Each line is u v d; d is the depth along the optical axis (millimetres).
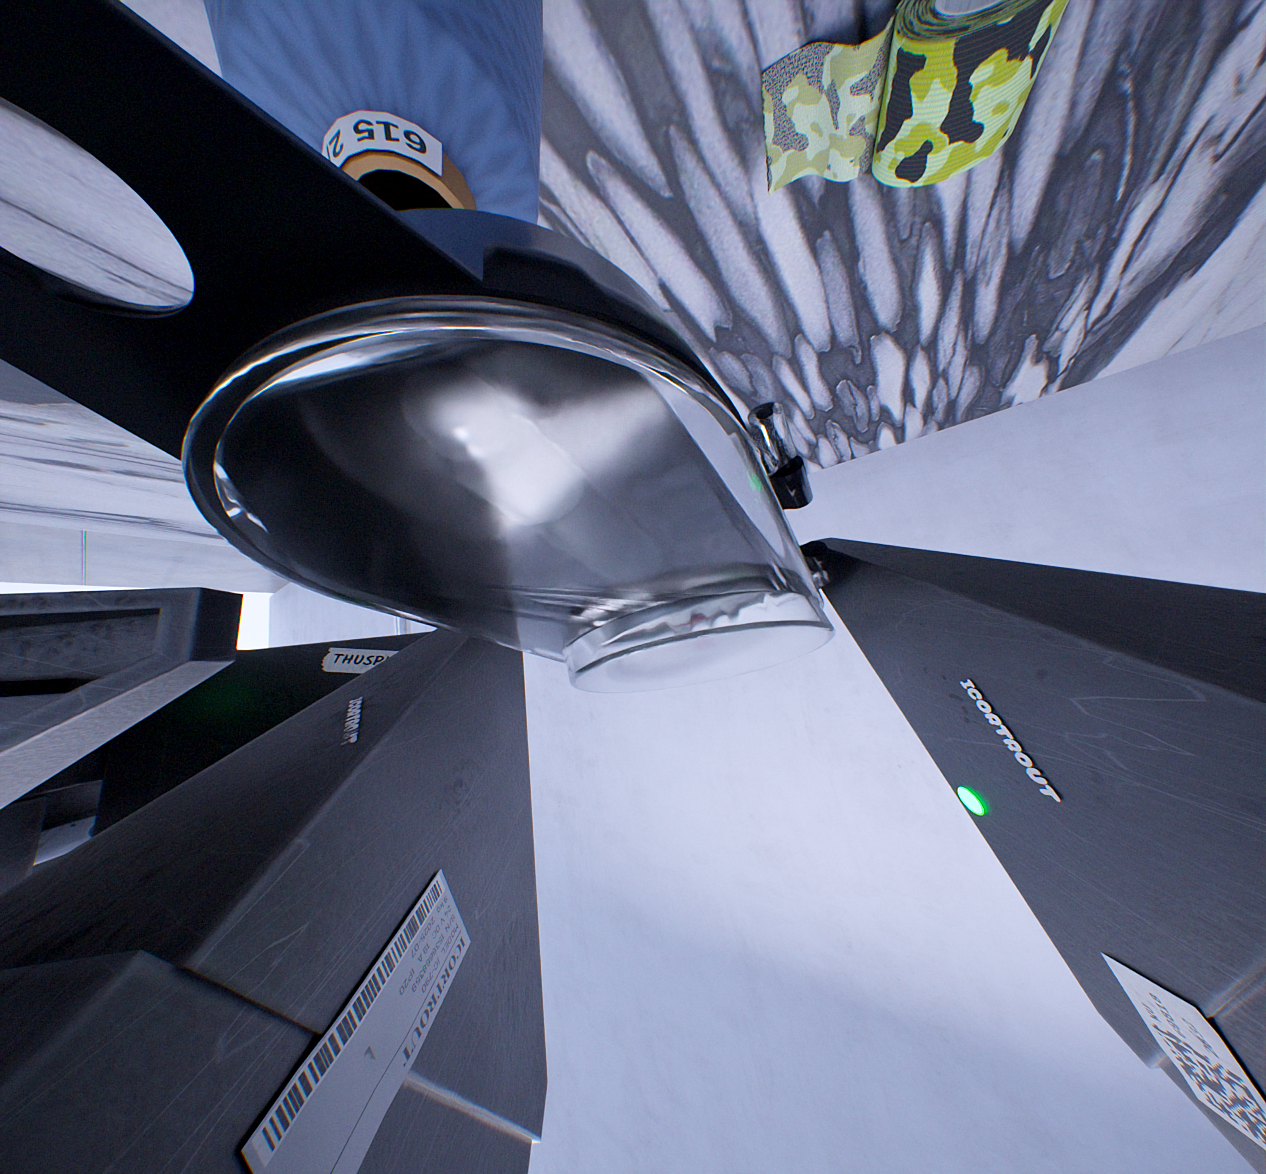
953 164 174
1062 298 314
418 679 55
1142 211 250
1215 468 482
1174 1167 460
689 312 283
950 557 62
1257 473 464
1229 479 476
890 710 657
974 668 51
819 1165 664
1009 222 247
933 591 54
